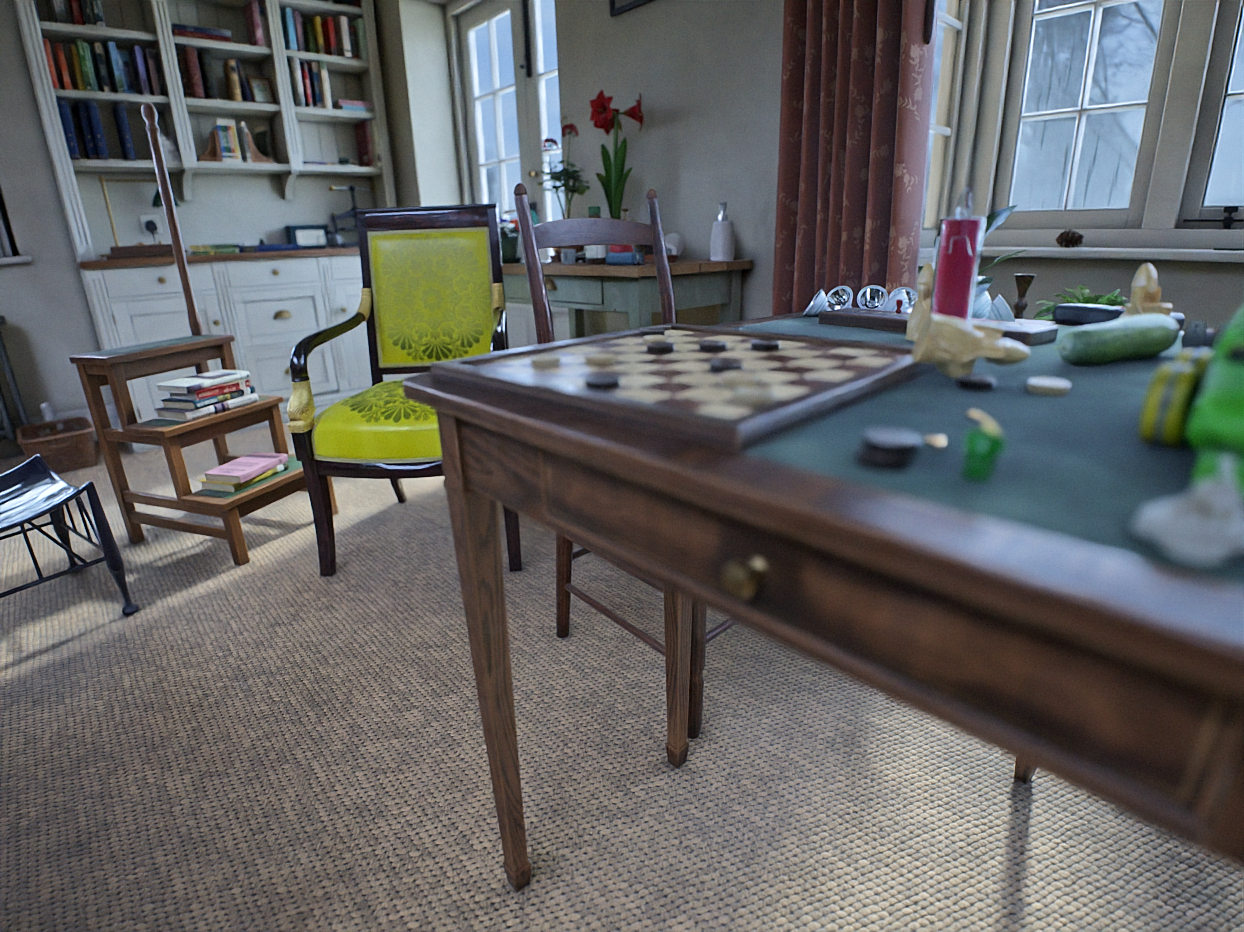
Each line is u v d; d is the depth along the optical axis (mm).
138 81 2777
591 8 2245
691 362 612
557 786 1042
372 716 1209
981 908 818
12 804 1007
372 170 3500
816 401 440
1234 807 230
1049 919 798
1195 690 230
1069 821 936
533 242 1173
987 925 796
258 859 918
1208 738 231
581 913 836
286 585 1694
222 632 1487
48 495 1548
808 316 1031
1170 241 1879
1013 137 2155
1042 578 237
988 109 2151
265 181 3352
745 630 1446
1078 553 254
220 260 2935
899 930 797
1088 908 808
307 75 3189
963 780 1021
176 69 2796
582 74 2359
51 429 2882
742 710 1200
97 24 2571
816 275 1709
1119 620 218
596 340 745
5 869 893
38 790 1037
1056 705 271
